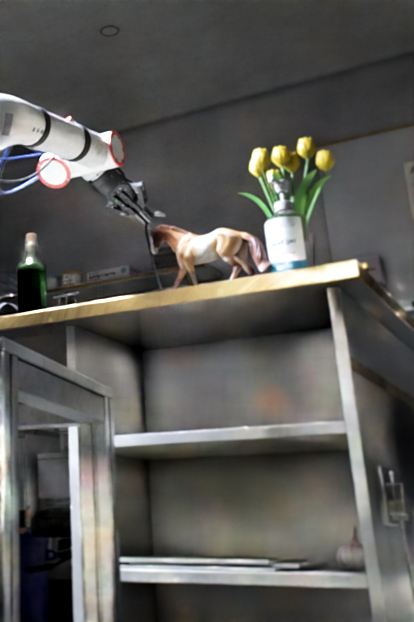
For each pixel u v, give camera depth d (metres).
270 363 1.697
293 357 1.676
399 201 3.850
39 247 4.901
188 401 1.768
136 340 1.761
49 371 1.098
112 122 4.718
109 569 1.203
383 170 3.929
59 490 3.906
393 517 1.327
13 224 5.054
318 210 4.065
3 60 4.104
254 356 1.719
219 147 4.452
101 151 1.856
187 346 1.804
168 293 1.500
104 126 4.764
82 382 1.203
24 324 1.649
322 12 3.729
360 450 1.293
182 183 4.510
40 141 1.655
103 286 4.355
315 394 1.633
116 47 3.995
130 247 4.571
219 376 1.747
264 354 1.709
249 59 4.095
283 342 1.695
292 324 1.629
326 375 1.632
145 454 1.654
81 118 4.673
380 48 4.003
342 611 1.501
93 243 4.707
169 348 1.825
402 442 1.561
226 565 1.388
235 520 1.646
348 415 1.317
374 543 1.246
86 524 1.236
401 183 3.868
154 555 1.713
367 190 3.943
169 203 4.519
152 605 1.669
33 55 4.062
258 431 1.389
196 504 1.697
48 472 3.964
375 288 1.425
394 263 3.784
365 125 4.059
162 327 1.652
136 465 1.732
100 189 2.062
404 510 1.307
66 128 1.721
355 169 4.002
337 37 3.915
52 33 3.884
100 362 1.692
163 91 4.390
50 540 3.215
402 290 3.733
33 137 1.632
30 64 4.139
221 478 1.684
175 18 3.772
